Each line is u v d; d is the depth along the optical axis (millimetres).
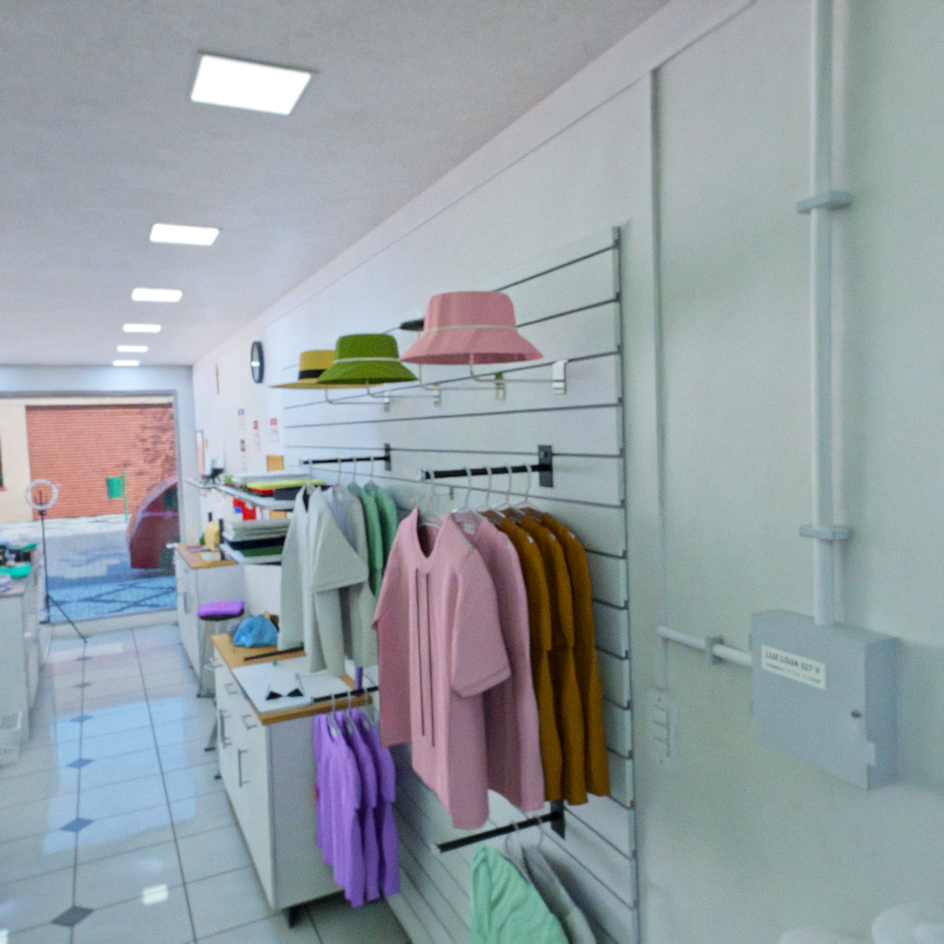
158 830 3753
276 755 2917
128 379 7669
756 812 1295
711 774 1385
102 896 3248
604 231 1538
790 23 1148
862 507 1082
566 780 1566
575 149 1647
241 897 3187
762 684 1177
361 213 2593
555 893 1744
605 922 1682
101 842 3672
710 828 1397
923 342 992
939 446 981
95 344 5927
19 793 4226
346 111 1771
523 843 1997
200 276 3530
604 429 1574
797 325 1161
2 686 4874
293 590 2848
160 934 2984
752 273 1233
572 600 1596
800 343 1158
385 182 2279
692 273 1352
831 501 1103
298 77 1592
